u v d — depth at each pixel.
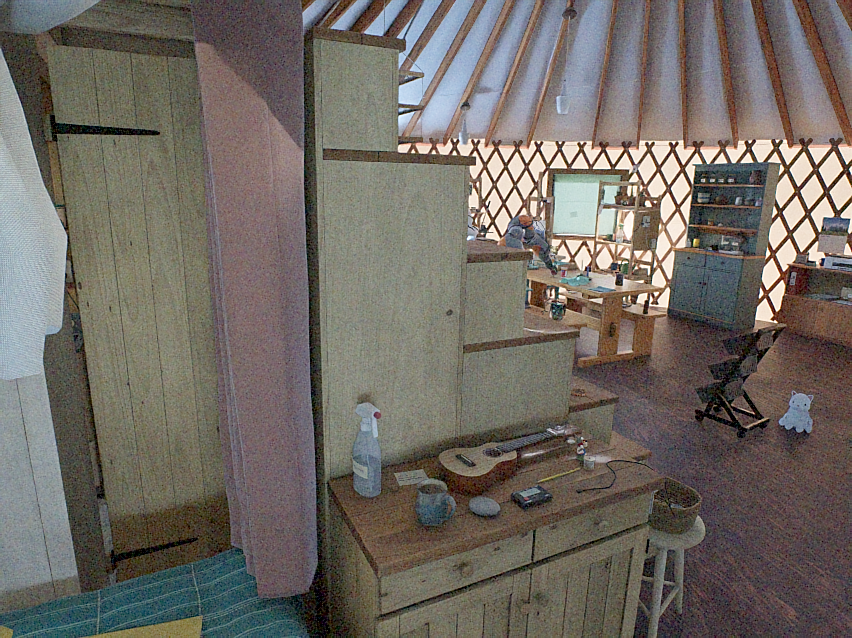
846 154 6.147
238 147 1.031
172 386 1.934
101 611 1.291
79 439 1.692
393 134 1.429
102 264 1.752
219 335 1.283
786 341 6.048
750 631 2.009
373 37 1.349
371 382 1.564
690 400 4.272
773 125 6.318
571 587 1.568
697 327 6.602
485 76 6.155
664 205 7.476
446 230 1.562
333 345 1.487
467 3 4.968
